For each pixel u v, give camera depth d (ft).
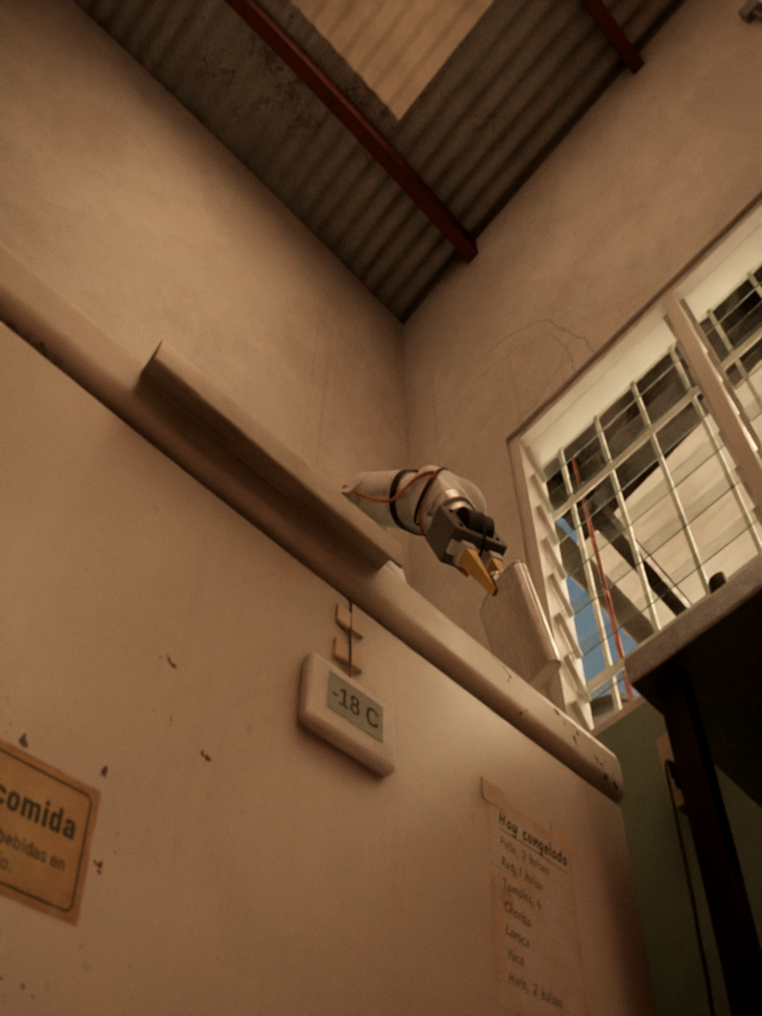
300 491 2.079
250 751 1.568
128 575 1.554
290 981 1.349
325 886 1.531
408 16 8.087
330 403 7.578
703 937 3.348
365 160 8.928
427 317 9.581
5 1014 0.959
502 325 7.877
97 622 1.436
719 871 2.012
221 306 6.941
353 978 1.458
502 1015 1.709
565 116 8.659
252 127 8.683
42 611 1.352
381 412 8.330
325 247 9.471
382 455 7.857
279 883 1.450
